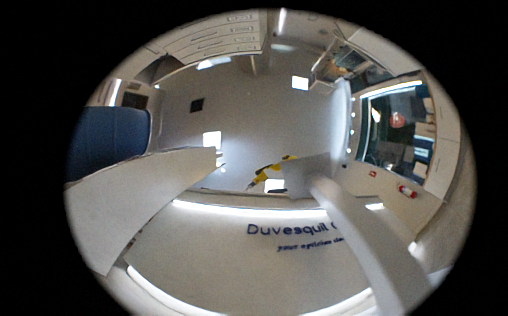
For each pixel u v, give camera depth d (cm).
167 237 29.5
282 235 47.0
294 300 12.9
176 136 220.9
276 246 39.9
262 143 263.9
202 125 218.6
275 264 30.2
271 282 21.6
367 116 127.9
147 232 24.8
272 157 286.3
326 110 205.5
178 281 11.2
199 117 202.4
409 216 54.0
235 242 39.8
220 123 223.4
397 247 6.2
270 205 65.1
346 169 252.5
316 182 45.4
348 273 20.0
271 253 35.9
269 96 187.7
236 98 184.9
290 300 13.1
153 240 22.9
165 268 13.5
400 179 84.2
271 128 242.0
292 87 166.8
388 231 11.0
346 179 252.8
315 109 207.1
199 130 225.6
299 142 264.1
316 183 44.5
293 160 55.7
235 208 62.0
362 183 189.5
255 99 191.7
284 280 22.5
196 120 206.0
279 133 250.1
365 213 19.7
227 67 103.8
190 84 118.1
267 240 43.3
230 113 210.2
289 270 27.2
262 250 37.2
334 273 22.3
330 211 32.0
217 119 215.5
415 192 47.6
